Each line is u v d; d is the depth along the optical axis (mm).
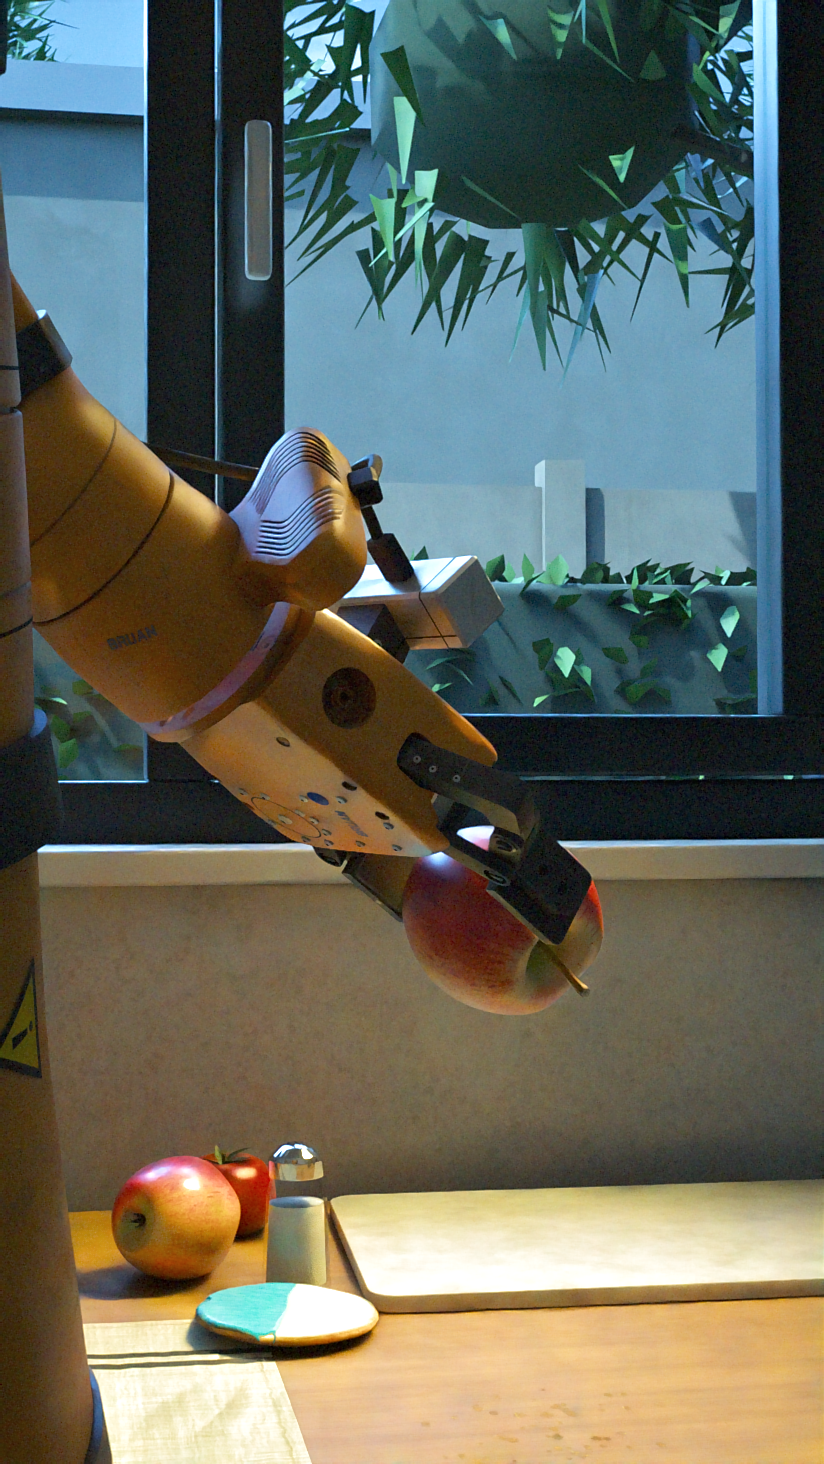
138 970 1362
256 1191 1236
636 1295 1083
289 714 623
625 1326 1039
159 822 1471
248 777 673
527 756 1498
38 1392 337
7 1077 326
